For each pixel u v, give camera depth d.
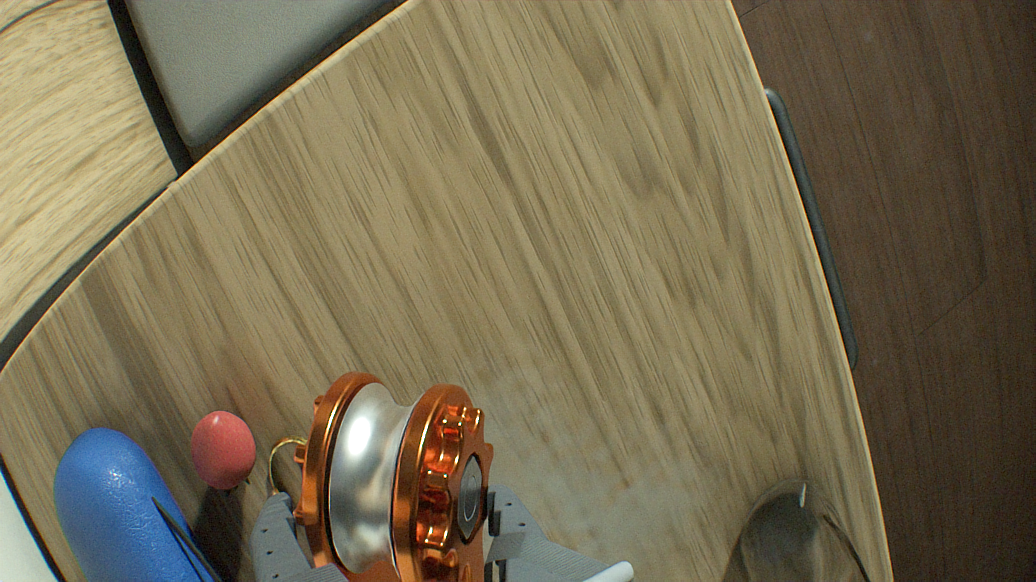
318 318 0.250
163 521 0.244
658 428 0.263
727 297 0.249
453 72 0.227
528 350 0.254
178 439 0.263
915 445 1.193
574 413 0.261
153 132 0.530
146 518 0.237
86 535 0.233
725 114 0.232
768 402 0.261
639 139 0.234
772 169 0.237
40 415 0.261
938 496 1.230
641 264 0.246
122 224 0.481
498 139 0.234
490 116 0.232
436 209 0.240
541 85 0.229
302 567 0.169
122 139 0.481
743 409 0.262
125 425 0.262
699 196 0.239
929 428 1.184
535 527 0.184
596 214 0.241
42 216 0.361
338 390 0.194
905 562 1.273
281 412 0.260
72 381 0.257
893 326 1.125
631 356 0.255
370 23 0.567
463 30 0.224
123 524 0.231
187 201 0.237
